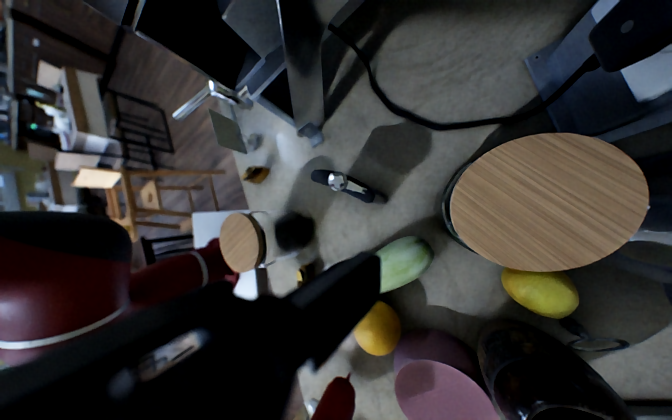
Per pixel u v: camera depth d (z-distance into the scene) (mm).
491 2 206
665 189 115
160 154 2501
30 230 225
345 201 308
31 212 240
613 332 182
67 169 1816
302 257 360
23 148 3730
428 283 258
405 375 228
